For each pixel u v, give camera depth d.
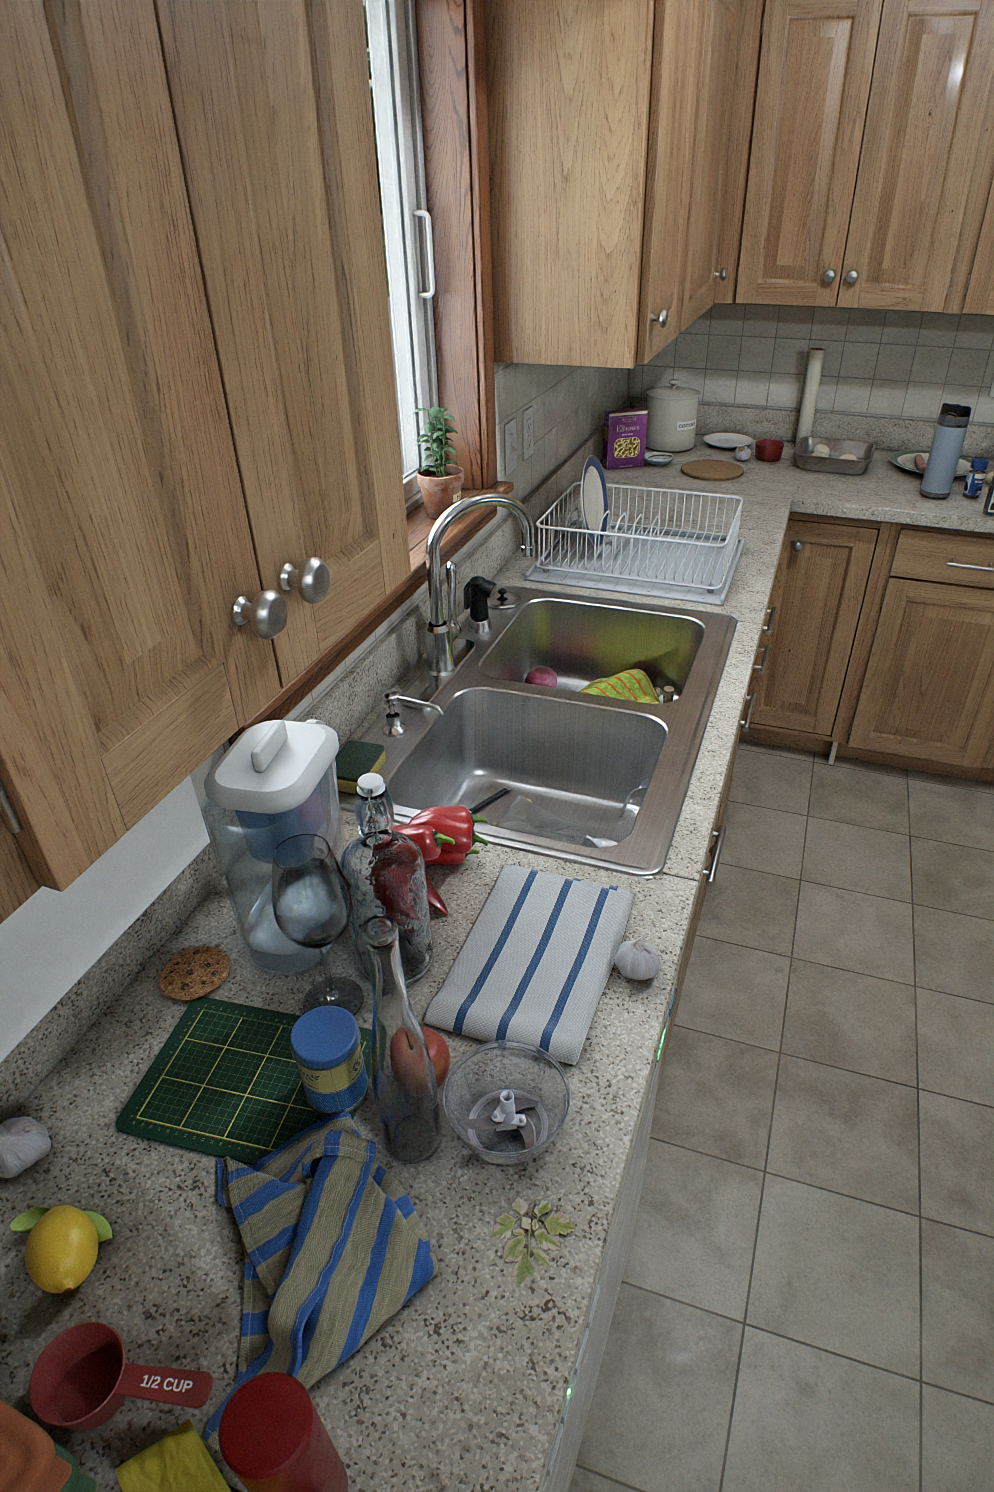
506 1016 0.936
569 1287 0.717
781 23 2.018
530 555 1.552
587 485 1.964
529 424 2.018
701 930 2.265
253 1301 0.708
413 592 1.582
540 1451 0.620
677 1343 1.459
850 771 2.827
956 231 2.132
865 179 2.139
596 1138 0.831
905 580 2.405
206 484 0.529
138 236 0.439
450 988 0.979
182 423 0.499
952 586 2.367
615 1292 1.311
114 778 0.500
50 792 0.455
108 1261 0.740
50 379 0.407
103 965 0.955
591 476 1.990
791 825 2.608
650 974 0.972
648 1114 1.193
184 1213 0.776
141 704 0.520
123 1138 0.840
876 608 2.499
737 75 2.125
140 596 0.495
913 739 2.670
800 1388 1.393
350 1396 0.653
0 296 0.375
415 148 1.493
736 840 2.559
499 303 1.683
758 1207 1.654
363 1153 0.771
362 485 0.727
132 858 0.680
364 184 0.629
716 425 2.902
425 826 0.998
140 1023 0.956
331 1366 0.659
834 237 2.235
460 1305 0.708
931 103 2.005
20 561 0.410
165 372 0.477
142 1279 0.728
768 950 2.201
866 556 2.426
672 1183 1.701
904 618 2.473
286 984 1.000
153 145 0.435
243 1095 0.875
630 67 1.390
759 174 2.215
